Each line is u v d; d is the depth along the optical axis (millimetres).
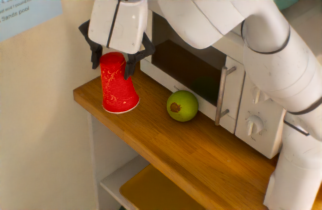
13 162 1345
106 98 1028
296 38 674
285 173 991
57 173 1505
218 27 559
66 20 1223
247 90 1128
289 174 983
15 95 1228
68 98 1371
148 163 1721
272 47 645
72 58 1303
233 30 1122
